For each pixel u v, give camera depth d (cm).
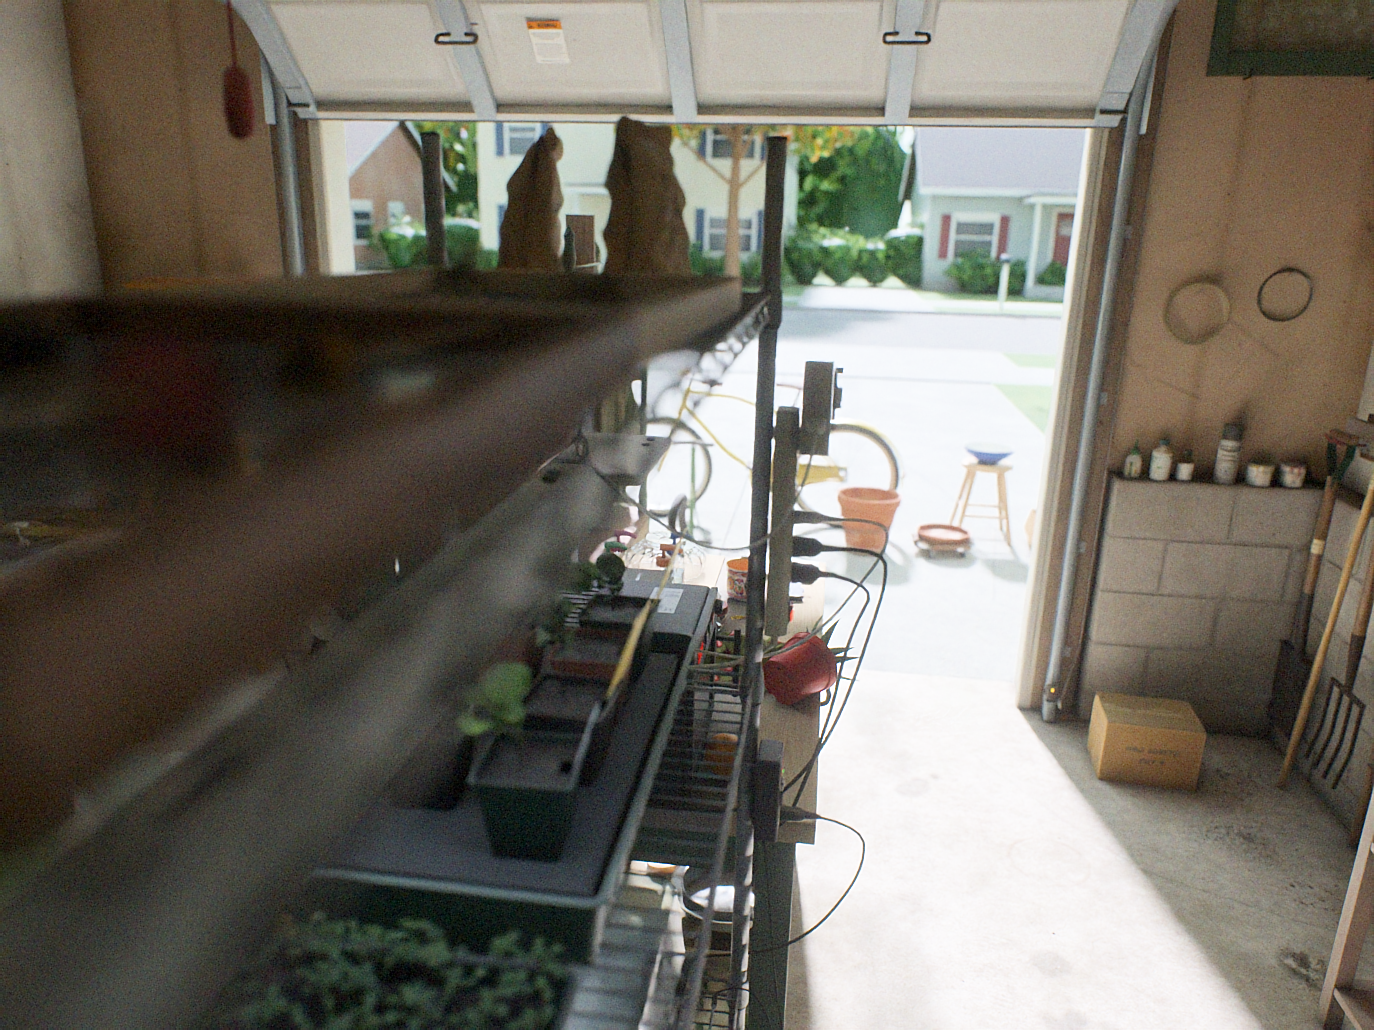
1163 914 261.1
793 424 120.8
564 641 88.3
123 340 48.4
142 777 12.6
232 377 24.1
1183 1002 231.2
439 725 20.3
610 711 95.5
